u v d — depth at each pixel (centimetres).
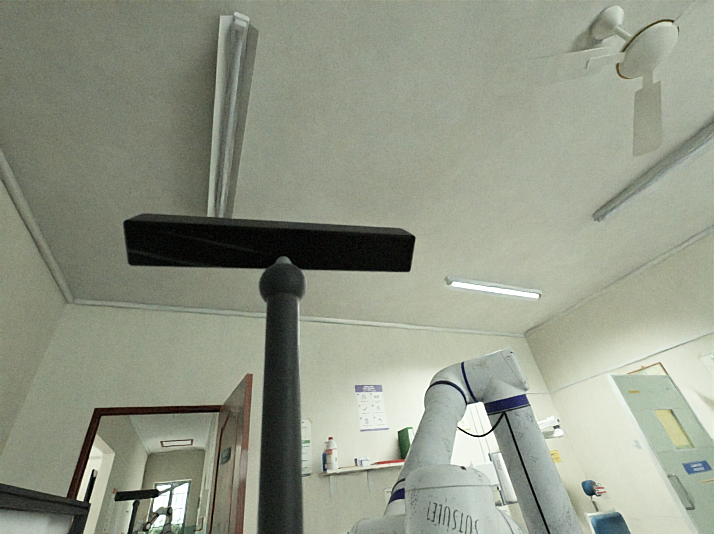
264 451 14.0
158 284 264.9
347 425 295.7
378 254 21.5
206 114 159.8
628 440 332.9
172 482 816.1
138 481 724.0
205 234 18.7
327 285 296.3
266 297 18.5
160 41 133.7
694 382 293.3
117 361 255.2
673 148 213.9
